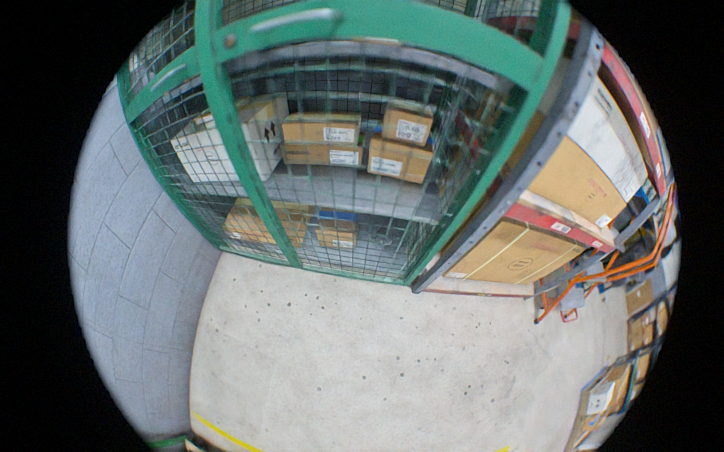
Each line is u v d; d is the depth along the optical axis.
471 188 0.378
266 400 0.611
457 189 0.763
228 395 0.564
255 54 0.171
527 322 0.942
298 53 0.205
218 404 0.510
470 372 0.784
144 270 0.375
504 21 0.180
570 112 0.142
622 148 0.120
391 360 0.810
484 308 0.985
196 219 0.679
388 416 0.652
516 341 0.875
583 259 0.650
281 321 0.845
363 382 0.741
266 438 0.479
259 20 0.102
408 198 0.605
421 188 0.638
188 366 0.552
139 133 0.205
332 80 0.610
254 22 0.103
